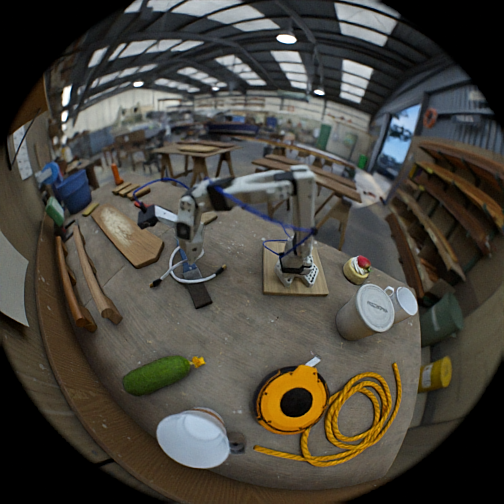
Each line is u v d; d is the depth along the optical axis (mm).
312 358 238
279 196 189
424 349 766
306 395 158
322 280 360
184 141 2190
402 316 227
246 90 10364
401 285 383
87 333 173
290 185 178
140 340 214
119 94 5668
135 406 114
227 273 363
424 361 660
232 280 351
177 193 612
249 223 509
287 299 331
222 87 9920
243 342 255
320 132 8579
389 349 233
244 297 324
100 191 617
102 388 102
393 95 3223
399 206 2475
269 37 2549
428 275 1101
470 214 542
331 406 154
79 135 4609
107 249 349
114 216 435
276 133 4378
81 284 246
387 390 151
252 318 292
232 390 187
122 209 499
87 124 4905
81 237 322
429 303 1050
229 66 5945
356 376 194
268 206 1666
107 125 6721
